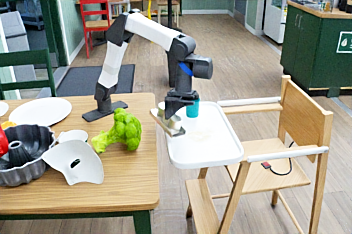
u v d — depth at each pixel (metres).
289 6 3.241
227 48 4.527
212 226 1.254
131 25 0.986
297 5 3.027
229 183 1.941
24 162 0.902
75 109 1.291
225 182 1.950
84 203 0.808
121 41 1.029
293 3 3.113
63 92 3.167
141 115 1.243
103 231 1.594
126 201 0.819
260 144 1.395
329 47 2.765
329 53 2.797
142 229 0.916
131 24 0.983
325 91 3.056
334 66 2.873
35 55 1.722
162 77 3.517
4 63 1.712
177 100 0.983
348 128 2.513
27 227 1.595
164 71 3.685
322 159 1.071
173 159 0.971
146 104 1.329
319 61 2.830
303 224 1.620
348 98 3.038
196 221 1.280
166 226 1.633
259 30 5.231
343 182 1.913
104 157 0.994
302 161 2.127
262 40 4.956
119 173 0.924
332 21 2.636
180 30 5.442
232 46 4.623
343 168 2.041
